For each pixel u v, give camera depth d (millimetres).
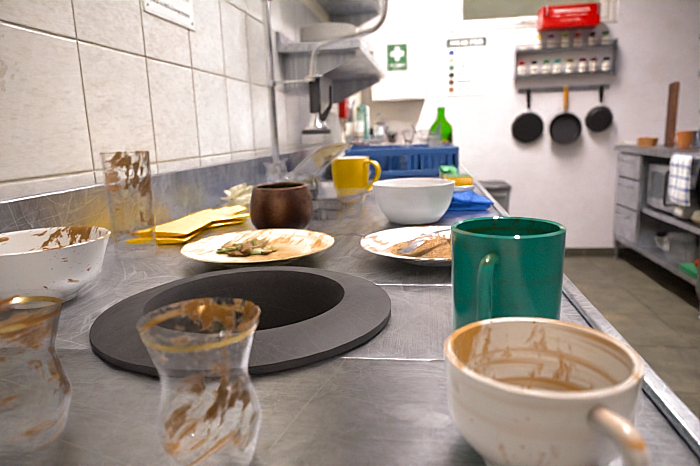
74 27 790
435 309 490
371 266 653
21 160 685
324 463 268
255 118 1614
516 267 349
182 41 1137
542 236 347
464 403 237
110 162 877
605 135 3945
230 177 1353
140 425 310
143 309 473
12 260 488
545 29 3771
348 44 1802
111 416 322
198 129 1214
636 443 189
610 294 3204
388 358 389
